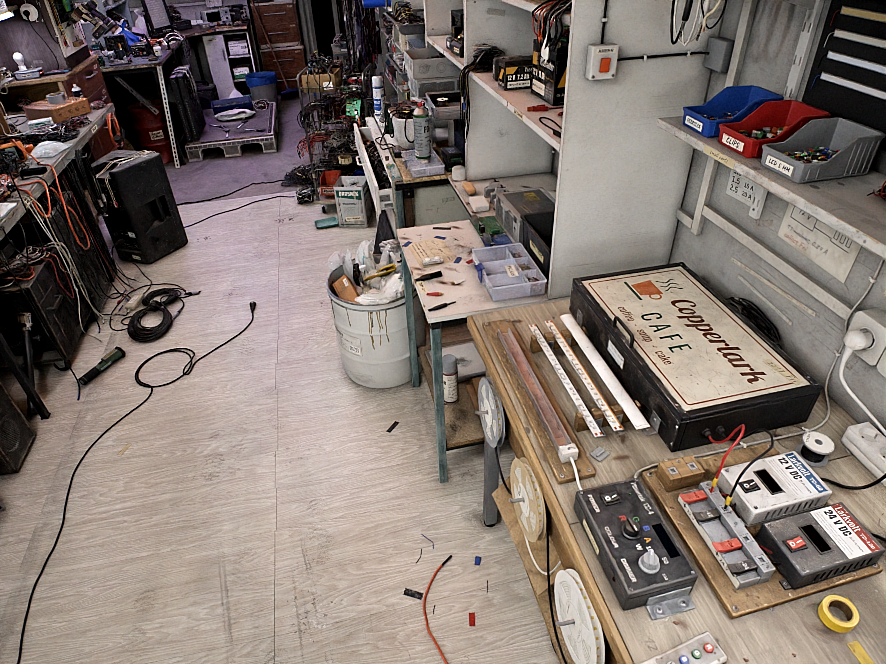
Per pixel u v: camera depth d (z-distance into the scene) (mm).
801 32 1128
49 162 2893
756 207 1344
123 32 4952
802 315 1275
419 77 2688
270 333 2969
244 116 5552
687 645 807
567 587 1022
